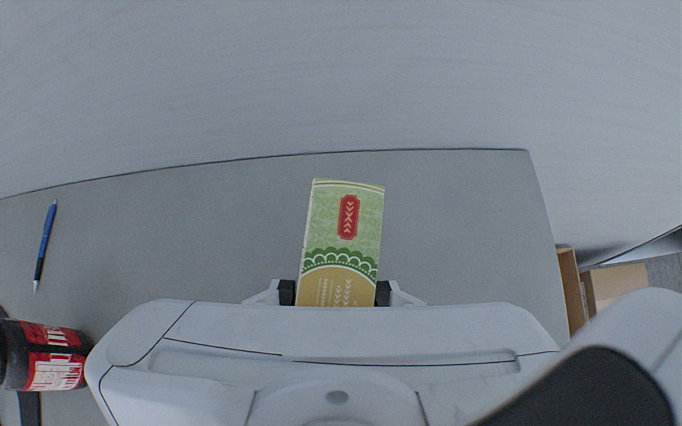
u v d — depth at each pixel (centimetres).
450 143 30.9
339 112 26.4
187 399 7.0
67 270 29.4
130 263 29.1
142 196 32.1
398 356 10.6
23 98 18.2
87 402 23.6
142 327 11.0
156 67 19.6
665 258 103.4
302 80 22.6
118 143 28.0
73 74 18.0
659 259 103.7
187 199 31.4
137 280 28.4
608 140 27.8
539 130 27.7
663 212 49.7
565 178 37.3
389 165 31.0
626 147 28.5
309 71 21.7
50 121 22.3
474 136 29.5
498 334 11.6
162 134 27.6
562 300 24.7
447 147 31.6
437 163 30.8
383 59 20.7
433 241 27.9
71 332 23.5
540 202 28.5
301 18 17.2
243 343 11.0
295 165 31.8
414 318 13.0
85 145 27.3
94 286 28.4
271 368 10.1
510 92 23.1
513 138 29.4
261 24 17.4
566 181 38.1
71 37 14.7
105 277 28.7
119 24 15.1
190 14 15.8
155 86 21.4
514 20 16.3
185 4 15.1
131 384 7.1
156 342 10.4
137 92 21.7
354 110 26.2
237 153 32.0
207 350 10.4
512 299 25.3
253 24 17.3
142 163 32.2
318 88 23.5
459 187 29.7
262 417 8.0
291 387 7.7
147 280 28.3
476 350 10.7
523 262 26.4
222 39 18.2
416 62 20.9
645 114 22.2
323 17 17.2
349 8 16.6
